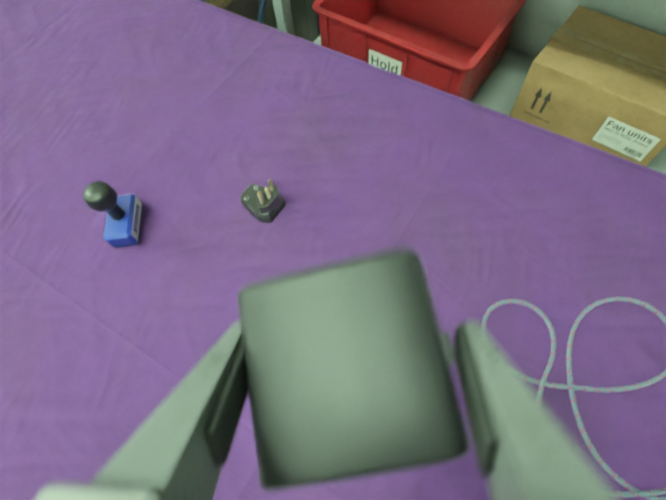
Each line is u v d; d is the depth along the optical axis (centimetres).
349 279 9.3
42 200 59.8
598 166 57.1
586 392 44.4
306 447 8.6
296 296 9.4
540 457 6.5
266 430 9.0
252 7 124.1
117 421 45.7
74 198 59.6
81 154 63.2
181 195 58.8
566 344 46.7
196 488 7.5
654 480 40.5
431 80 90.9
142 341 49.6
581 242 52.2
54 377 48.3
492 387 7.9
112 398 46.9
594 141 88.3
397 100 64.6
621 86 79.8
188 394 8.2
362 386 8.7
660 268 50.1
